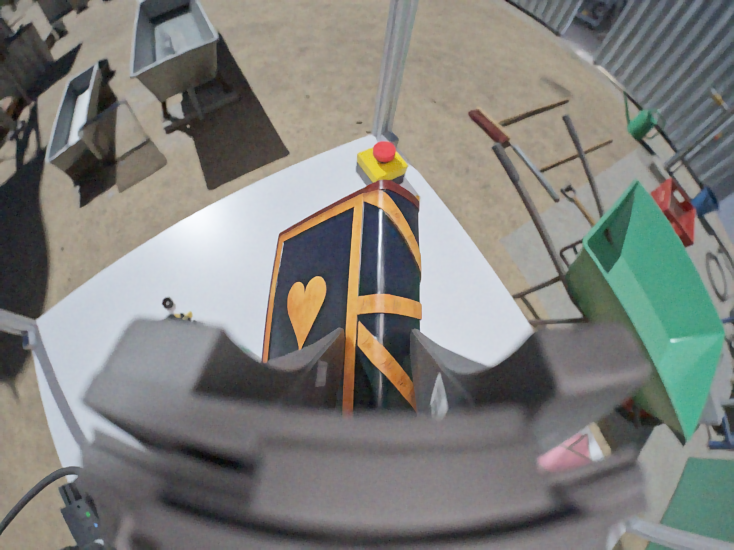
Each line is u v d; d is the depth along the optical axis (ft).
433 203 1.736
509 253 4.503
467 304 1.525
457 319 1.490
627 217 3.107
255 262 1.496
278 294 0.709
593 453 1.254
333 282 0.564
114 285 1.350
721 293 5.006
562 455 1.206
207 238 1.516
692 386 2.086
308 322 0.581
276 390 0.187
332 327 0.530
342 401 0.464
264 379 0.167
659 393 2.016
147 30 4.433
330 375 0.365
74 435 0.994
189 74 3.720
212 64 3.822
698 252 5.378
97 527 0.705
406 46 1.227
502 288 1.580
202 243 1.503
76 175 4.279
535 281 4.371
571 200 5.144
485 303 1.537
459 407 0.208
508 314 1.527
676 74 5.512
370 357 0.447
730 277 5.351
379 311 0.467
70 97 4.334
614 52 7.256
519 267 4.430
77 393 1.089
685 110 5.907
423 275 1.561
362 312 0.485
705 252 5.456
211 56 3.656
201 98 5.025
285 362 0.266
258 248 1.525
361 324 0.479
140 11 4.276
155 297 1.362
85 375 1.138
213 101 4.999
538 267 4.471
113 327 1.266
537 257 4.539
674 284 2.752
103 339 1.232
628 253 3.244
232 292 1.425
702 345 2.370
